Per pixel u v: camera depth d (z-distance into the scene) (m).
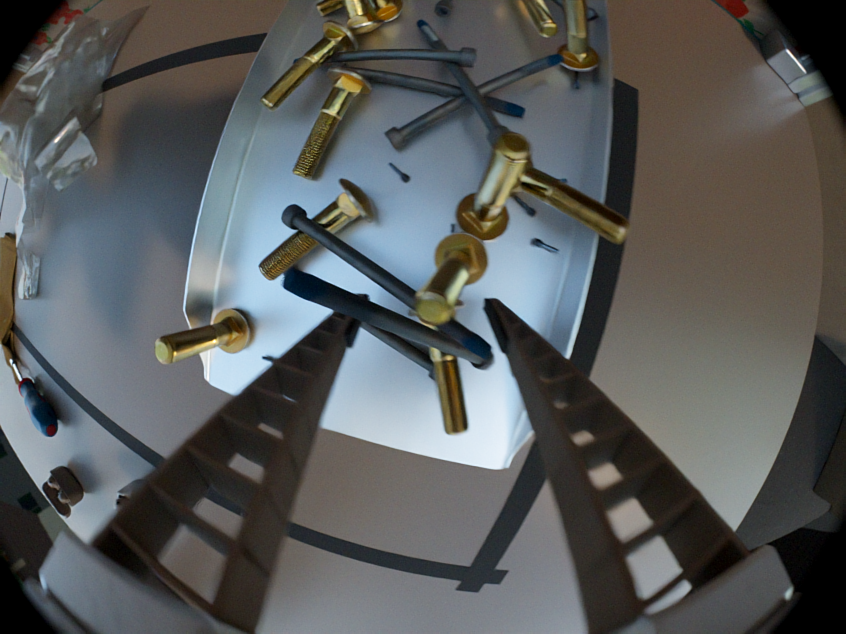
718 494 0.140
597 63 0.106
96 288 0.156
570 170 0.126
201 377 0.154
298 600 0.175
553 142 0.125
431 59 0.110
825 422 0.866
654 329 0.132
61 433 0.188
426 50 0.107
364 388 0.145
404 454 0.149
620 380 0.137
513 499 0.148
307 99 0.130
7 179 0.164
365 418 0.147
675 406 0.136
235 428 0.050
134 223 0.147
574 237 0.128
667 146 0.119
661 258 0.128
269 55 0.114
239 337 0.142
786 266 0.115
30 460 0.226
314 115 0.131
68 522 0.229
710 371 0.131
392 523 0.156
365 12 0.106
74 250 0.155
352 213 0.120
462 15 0.117
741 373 0.129
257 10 0.123
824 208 0.220
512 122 0.125
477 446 0.145
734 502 0.139
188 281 0.123
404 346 0.134
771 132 0.101
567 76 0.118
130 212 0.146
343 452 0.152
